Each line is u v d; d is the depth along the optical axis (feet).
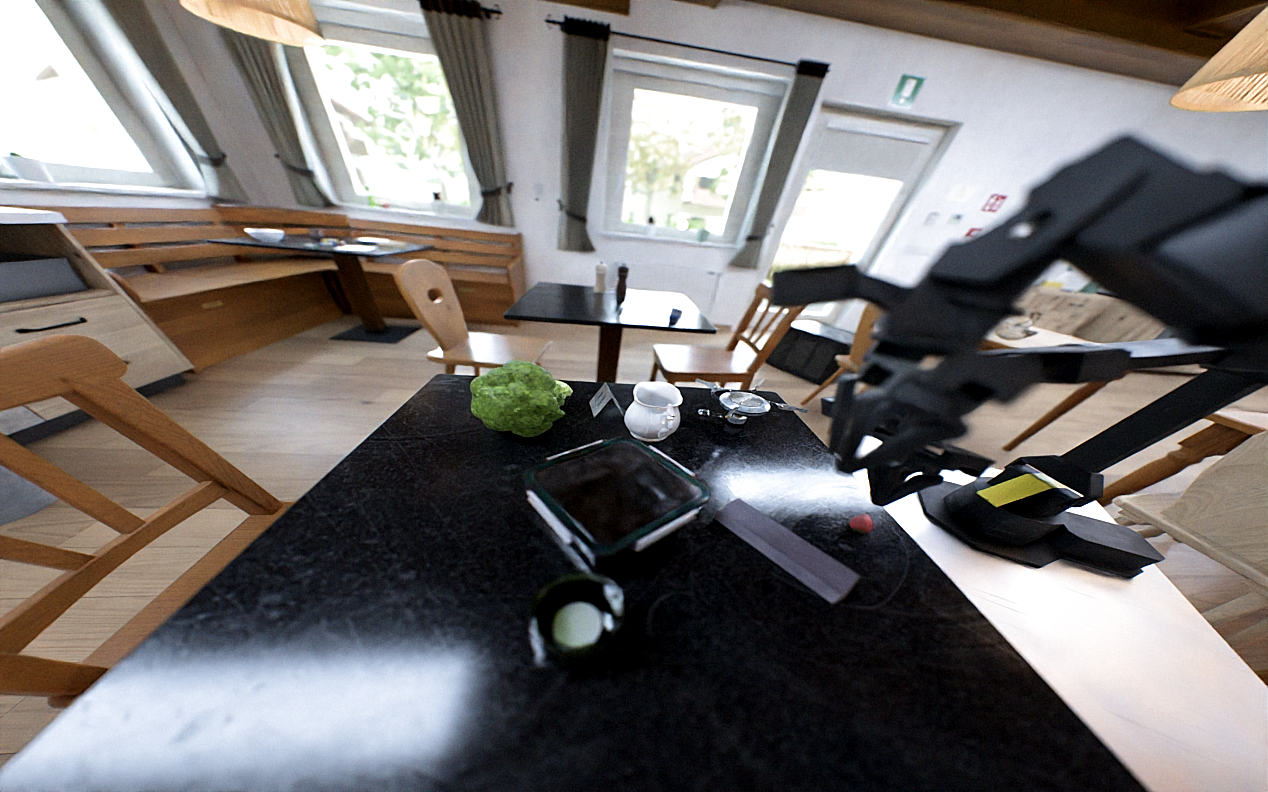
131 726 0.706
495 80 7.412
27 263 3.976
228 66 7.046
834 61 7.511
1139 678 1.333
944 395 0.580
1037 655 1.372
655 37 7.108
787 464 1.745
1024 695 0.921
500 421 1.541
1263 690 1.340
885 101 8.028
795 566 1.152
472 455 1.563
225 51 6.902
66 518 3.334
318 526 1.161
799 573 1.152
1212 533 2.791
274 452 4.422
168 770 0.659
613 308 4.336
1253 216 0.379
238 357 6.618
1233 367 1.130
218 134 7.474
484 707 0.788
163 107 6.379
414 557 1.096
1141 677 1.337
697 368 5.042
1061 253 0.587
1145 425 1.489
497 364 4.493
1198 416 1.381
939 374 0.500
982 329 0.615
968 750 0.806
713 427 1.995
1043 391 9.584
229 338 6.498
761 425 2.072
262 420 4.978
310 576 1.011
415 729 0.744
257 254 8.501
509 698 0.807
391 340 8.024
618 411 2.050
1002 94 8.062
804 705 0.852
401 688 0.803
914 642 1.016
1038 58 7.647
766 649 0.958
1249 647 3.373
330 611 0.933
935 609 1.117
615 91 7.936
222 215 7.549
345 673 0.818
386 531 1.170
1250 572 2.566
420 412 1.830
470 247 9.543
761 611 1.053
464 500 1.325
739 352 9.960
